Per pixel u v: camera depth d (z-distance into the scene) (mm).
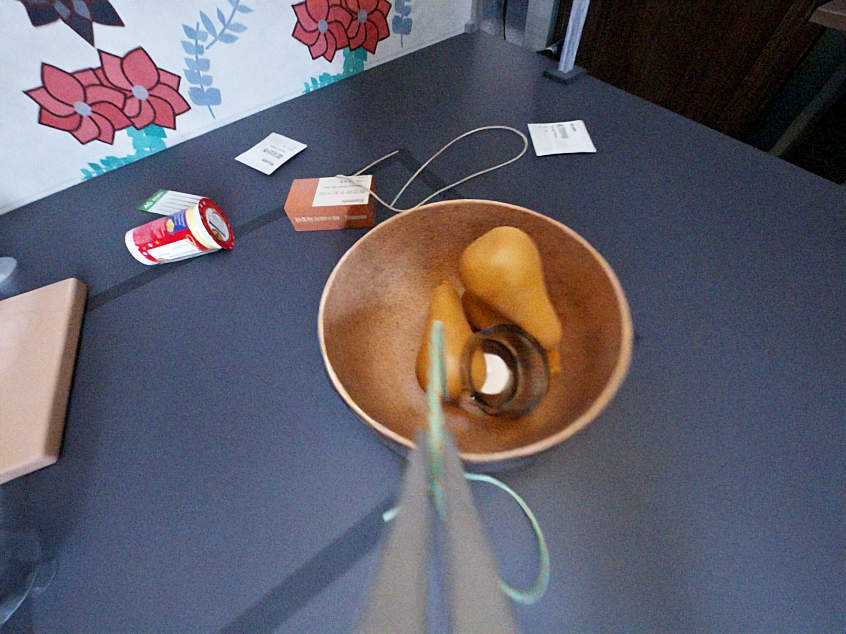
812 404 315
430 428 117
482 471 226
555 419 291
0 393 353
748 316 367
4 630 267
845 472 284
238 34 580
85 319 428
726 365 340
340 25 657
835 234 417
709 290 387
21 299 422
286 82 670
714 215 447
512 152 548
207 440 337
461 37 794
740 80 1102
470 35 797
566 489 293
